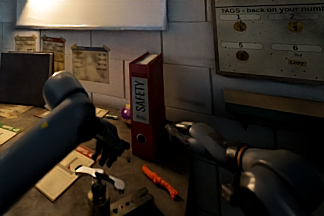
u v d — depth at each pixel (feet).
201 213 2.840
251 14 2.628
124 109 2.983
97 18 3.809
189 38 3.059
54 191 1.846
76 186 1.906
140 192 1.730
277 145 2.503
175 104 3.094
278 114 2.058
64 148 0.987
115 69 3.609
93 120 1.046
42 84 3.671
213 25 2.829
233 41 2.703
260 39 2.567
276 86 2.542
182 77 3.070
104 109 3.449
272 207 0.900
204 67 2.944
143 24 3.375
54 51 4.299
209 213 2.796
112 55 3.654
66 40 4.176
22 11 4.813
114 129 1.540
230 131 2.739
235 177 1.171
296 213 0.870
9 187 0.884
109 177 1.500
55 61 4.268
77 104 1.085
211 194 2.797
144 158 2.261
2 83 3.850
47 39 4.415
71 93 1.187
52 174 2.046
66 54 4.162
